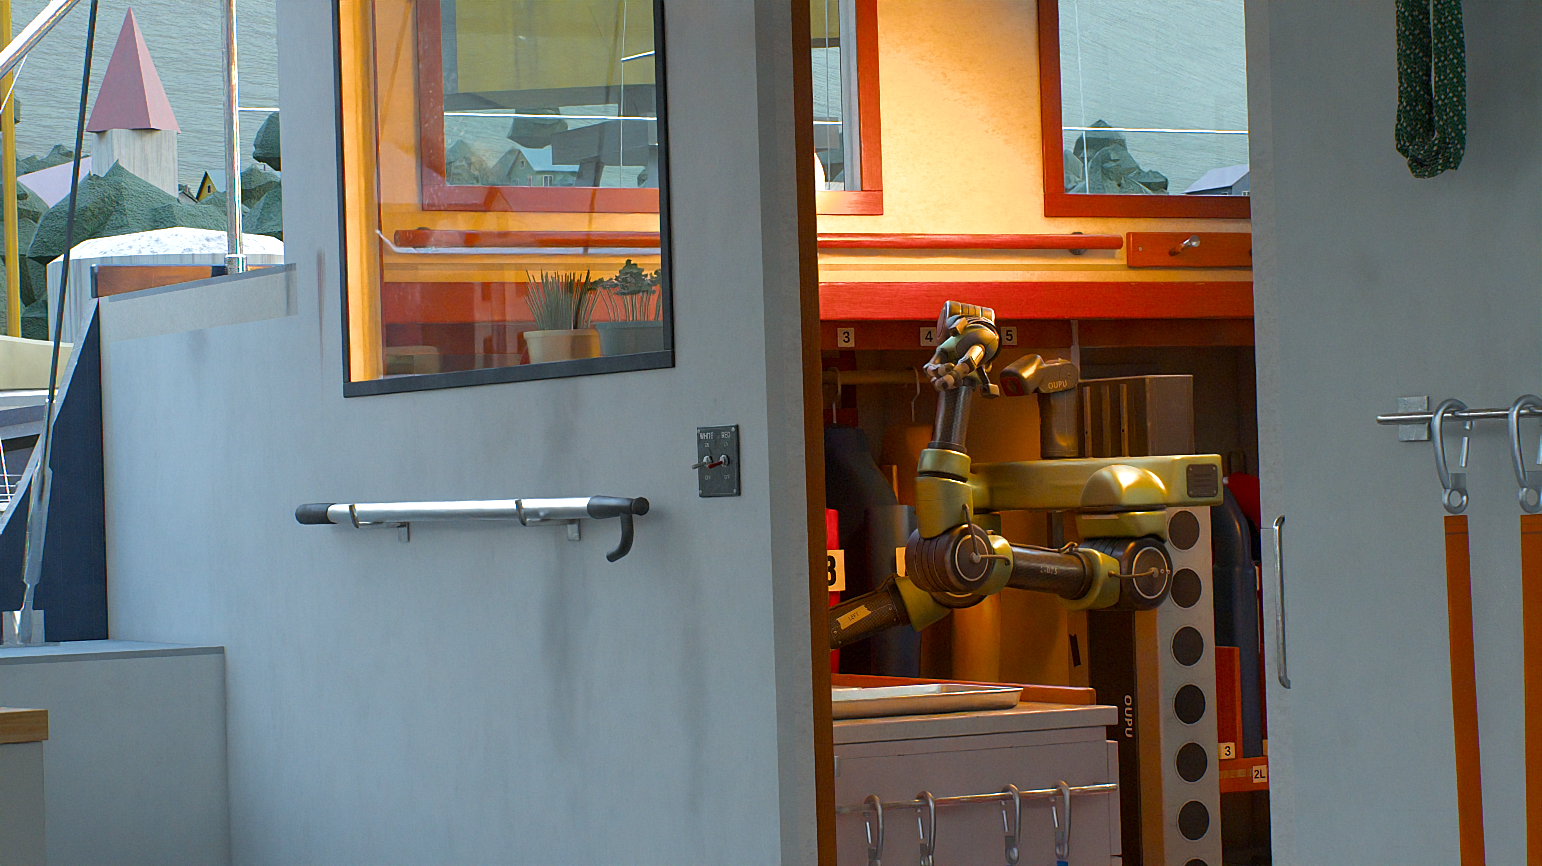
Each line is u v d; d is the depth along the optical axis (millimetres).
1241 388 7598
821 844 4493
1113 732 6070
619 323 4938
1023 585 5639
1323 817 3525
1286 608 3673
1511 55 3272
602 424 4820
